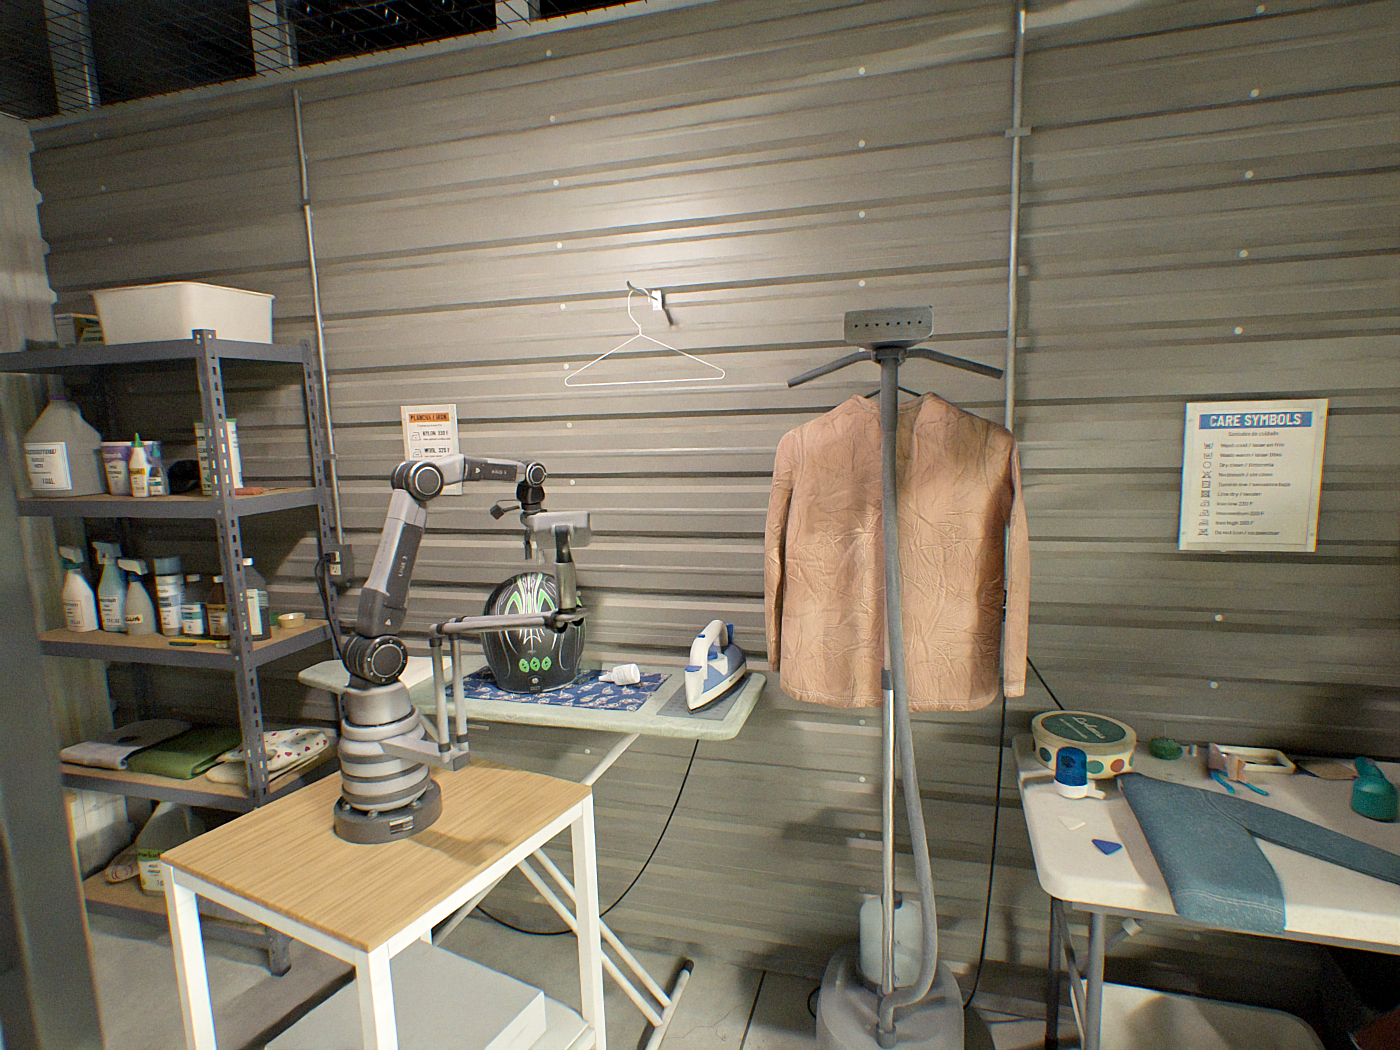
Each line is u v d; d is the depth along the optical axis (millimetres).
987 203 1741
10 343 2430
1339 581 1641
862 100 1765
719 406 1967
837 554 1621
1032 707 1856
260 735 2112
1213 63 1570
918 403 1552
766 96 1823
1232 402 1640
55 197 2505
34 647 324
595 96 1938
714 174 1883
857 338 1430
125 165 2384
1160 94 1611
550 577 1932
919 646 1611
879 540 1609
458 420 2191
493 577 2229
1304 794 1521
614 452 2064
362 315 2236
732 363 1955
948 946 2007
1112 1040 1728
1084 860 1327
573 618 1258
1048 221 1695
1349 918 1174
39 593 2519
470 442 2184
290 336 2305
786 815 2080
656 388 2006
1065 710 1835
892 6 1720
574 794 1697
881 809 2003
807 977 2116
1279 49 1535
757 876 2152
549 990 2107
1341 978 1563
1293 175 1575
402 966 1847
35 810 325
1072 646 1810
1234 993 1824
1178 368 1666
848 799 2024
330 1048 1611
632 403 2031
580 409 2075
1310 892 1223
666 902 2226
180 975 1542
